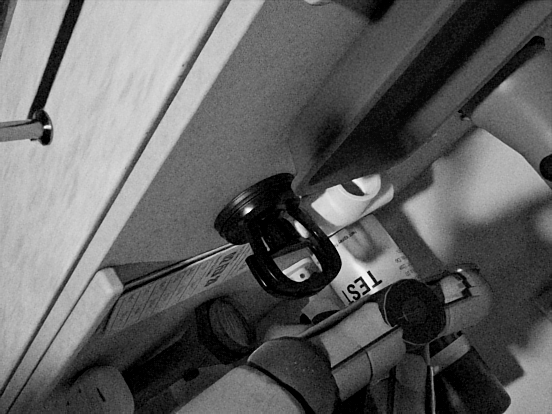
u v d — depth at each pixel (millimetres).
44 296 349
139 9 235
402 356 142
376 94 235
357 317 142
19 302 375
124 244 297
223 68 213
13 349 399
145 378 529
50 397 474
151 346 528
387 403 136
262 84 240
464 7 281
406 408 137
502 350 552
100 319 323
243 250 417
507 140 376
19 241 355
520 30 287
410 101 334
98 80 264
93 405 439
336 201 388
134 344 485
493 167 520
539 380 534
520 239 518
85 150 284
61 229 317
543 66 356
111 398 444
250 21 199
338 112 257
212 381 606
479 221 540
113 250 296
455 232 558
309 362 128
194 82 222
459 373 440
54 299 348
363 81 245
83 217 299
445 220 562
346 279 474
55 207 316
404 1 226
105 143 271
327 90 262
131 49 243
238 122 256
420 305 144
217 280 446
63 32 274
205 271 406
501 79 358
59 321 343
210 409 117
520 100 357
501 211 524
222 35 208
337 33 240
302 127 277
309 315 565
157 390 532
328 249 360
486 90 364
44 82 296
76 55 271
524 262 520
